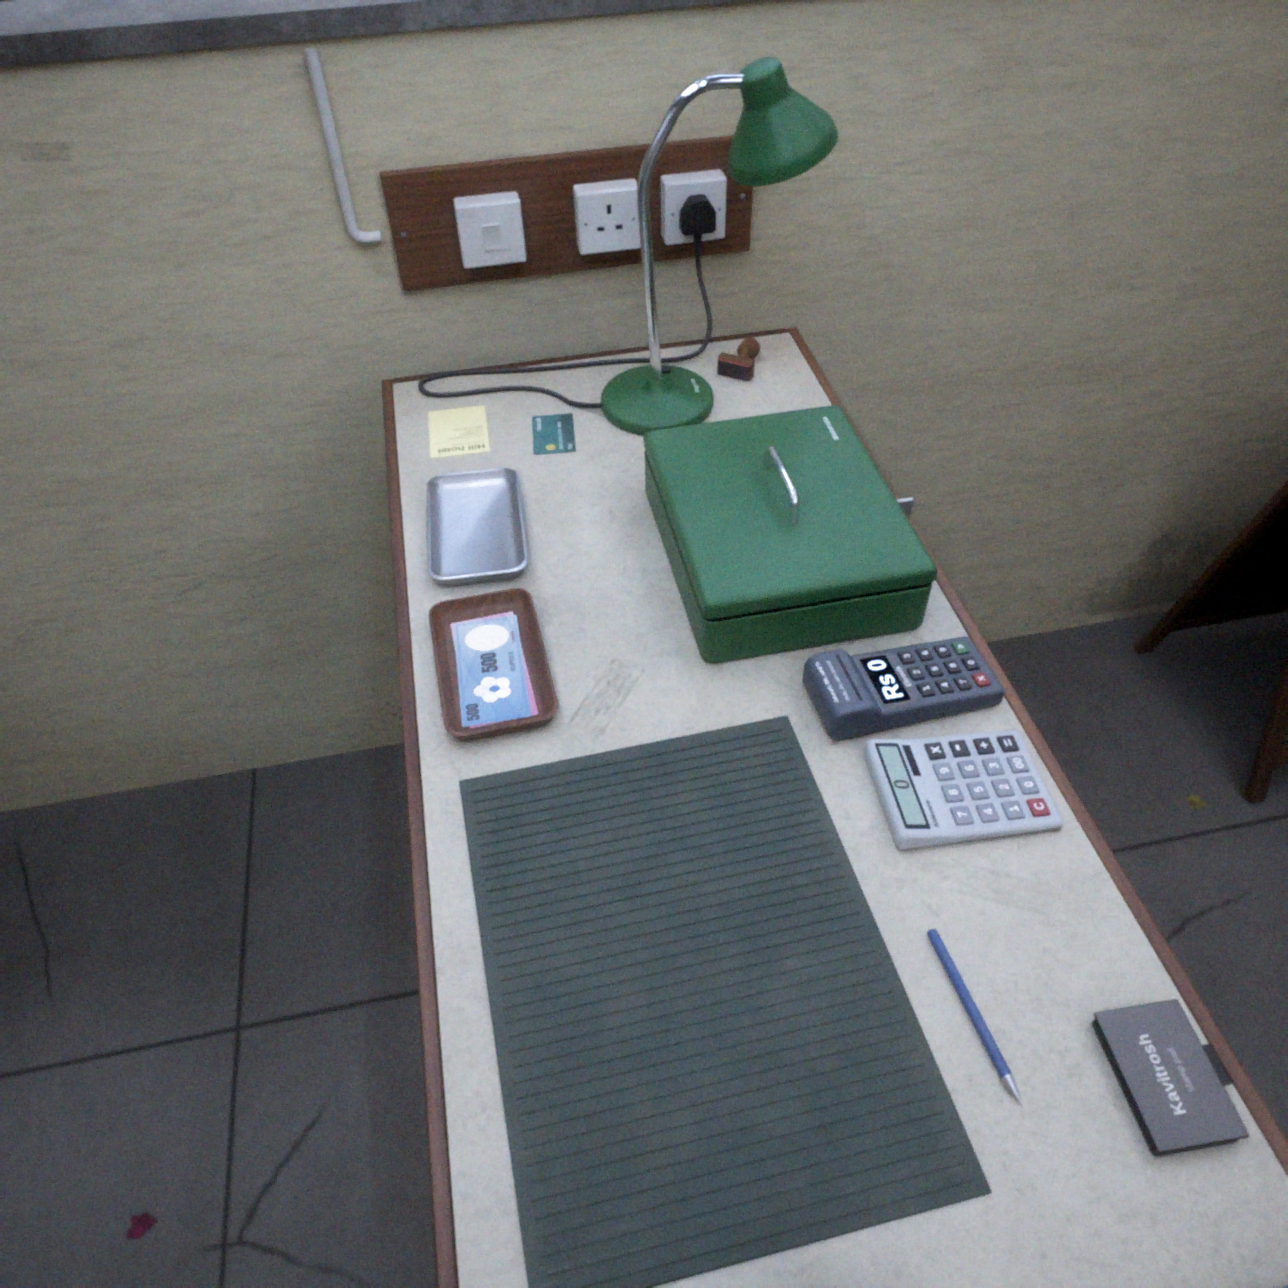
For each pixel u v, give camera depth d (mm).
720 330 1622
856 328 1670
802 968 836
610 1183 729
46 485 1573
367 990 1782
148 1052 1716
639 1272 691
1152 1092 751
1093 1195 720
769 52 1348
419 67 1277
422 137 1335
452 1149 749
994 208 1570
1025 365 1792
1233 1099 762
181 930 1867
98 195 1305
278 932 1861
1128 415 1922
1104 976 829
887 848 914
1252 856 1927
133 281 1388
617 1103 765
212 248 1378
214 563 1737
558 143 1374
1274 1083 1645
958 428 1861
